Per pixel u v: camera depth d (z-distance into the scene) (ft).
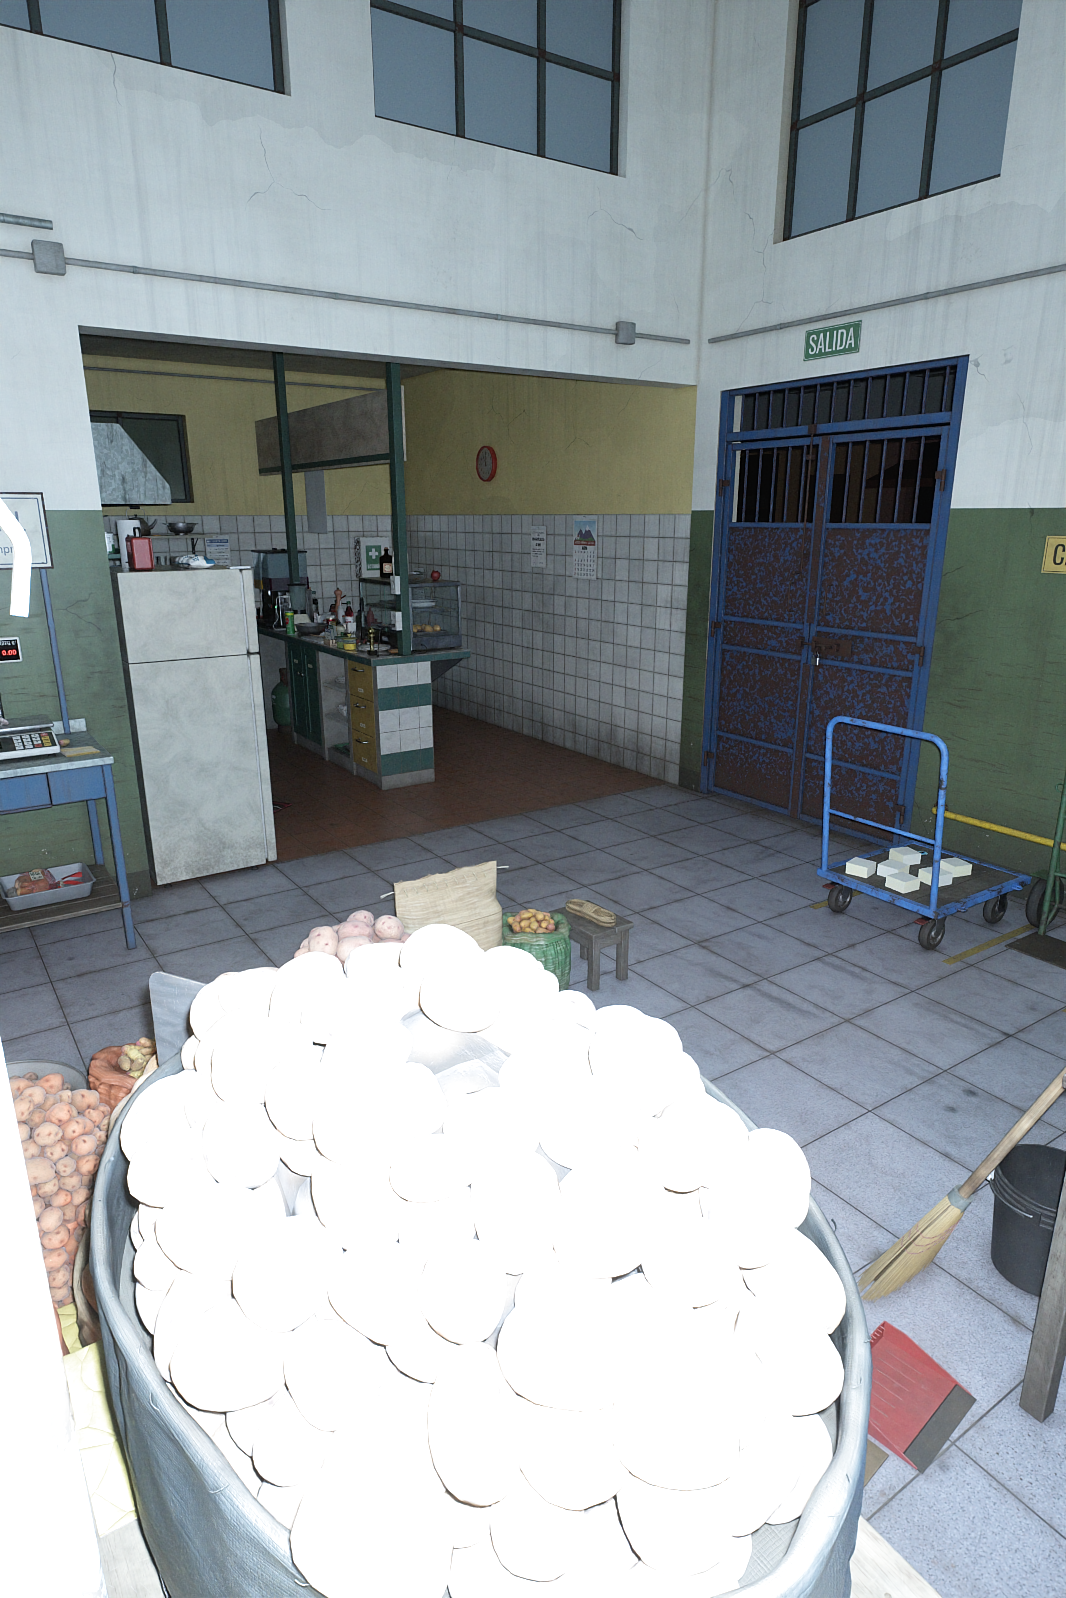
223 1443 2.043
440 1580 1.517
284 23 13.354
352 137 14.153
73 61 12.064
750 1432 1.761
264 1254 1.969
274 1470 1.788
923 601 15.661
